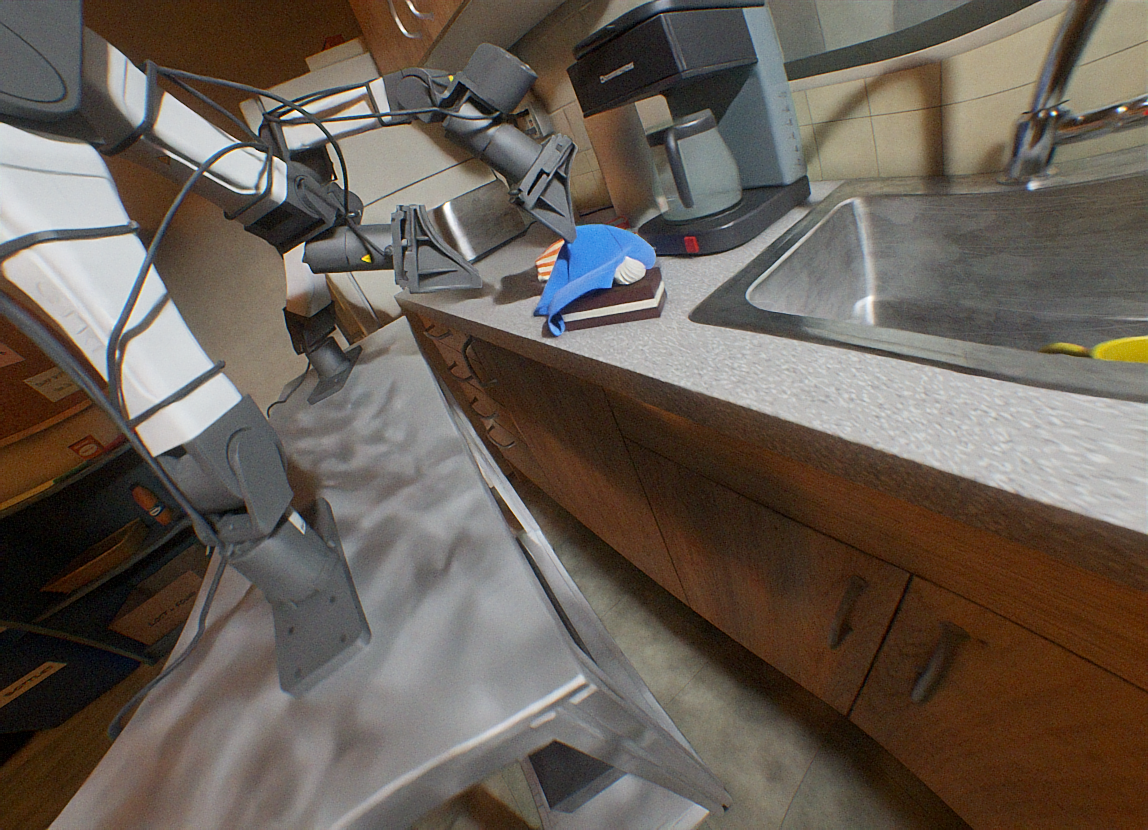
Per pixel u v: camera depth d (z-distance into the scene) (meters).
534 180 0.499
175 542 1.561
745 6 0.451
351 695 0.184
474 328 0.718
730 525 0.483
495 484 1.123
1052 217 0.353
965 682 0.279
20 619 1.127
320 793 0.142
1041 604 0.195
